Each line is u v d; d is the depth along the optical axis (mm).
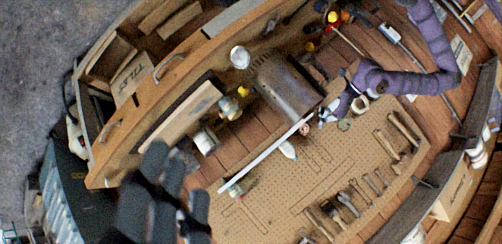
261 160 1045
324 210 956
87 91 735
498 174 640
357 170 981
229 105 795
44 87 594
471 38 1075
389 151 979
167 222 70
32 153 657
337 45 1168
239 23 545
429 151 965
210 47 536
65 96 810
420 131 975
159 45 1037
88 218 743
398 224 794
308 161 1020
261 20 570
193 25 1115
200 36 607
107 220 896
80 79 701
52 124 796
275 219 972
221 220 996
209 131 929
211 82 663
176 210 82
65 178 732
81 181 875
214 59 576
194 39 607
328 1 693
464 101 985
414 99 1045
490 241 367
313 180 997
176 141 825
